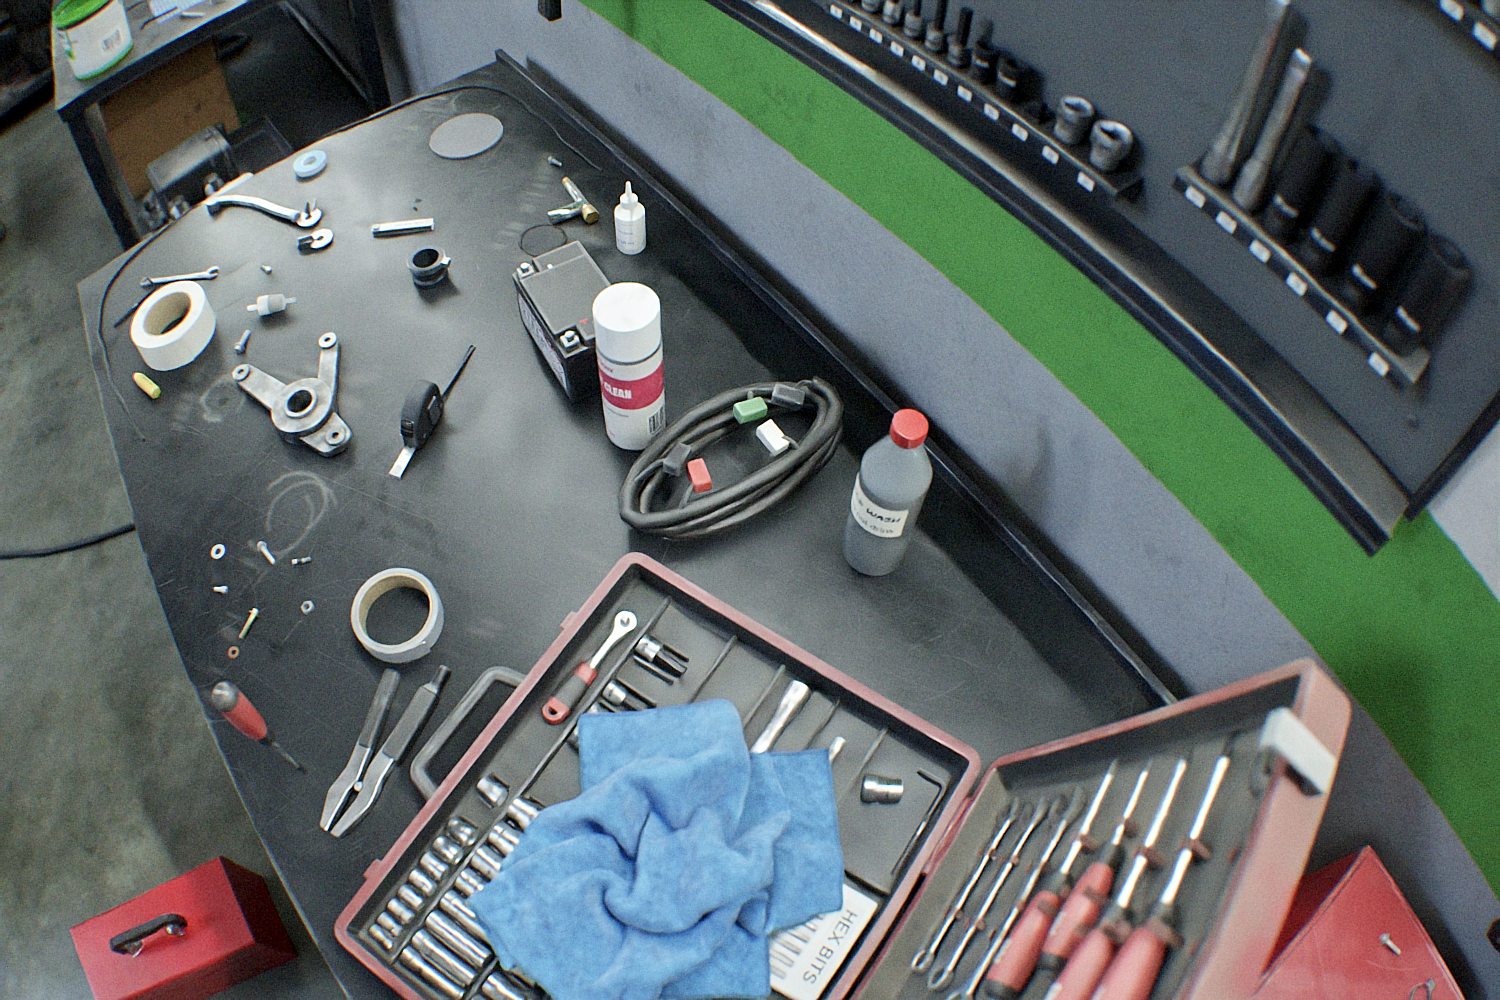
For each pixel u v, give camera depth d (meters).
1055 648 0.937
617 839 0.769
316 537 0.983
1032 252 0.816
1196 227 0.618
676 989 0.722
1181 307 0.625
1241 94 0.487
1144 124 0.607
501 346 1.129
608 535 0.995
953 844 0.767
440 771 0.854
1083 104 0.630
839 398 1.027
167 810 1.589
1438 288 0.419
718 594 0.963
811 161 1.022
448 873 0.786
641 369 0.936
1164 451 0.797
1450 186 0.408
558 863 0.748
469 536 0.990
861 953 0.728
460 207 1.266
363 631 0.900
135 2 1.775
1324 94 0.460
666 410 1.082
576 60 1.356
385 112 1.397
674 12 1.070
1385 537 0.509
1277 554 0.727
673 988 0.723
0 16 3.201
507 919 0.738
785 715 0.861
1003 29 0.666
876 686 0.914
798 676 0.898
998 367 0.945
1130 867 0.554
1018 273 0.847
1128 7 0.555
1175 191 0.617
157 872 1.516
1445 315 0.457
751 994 0.726
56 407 2.121
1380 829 0.721
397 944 0.747
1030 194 0.654
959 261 0.909
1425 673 0.612
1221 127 0.549
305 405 1.074
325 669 0.903
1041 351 0.877
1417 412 0.513
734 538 0.997
